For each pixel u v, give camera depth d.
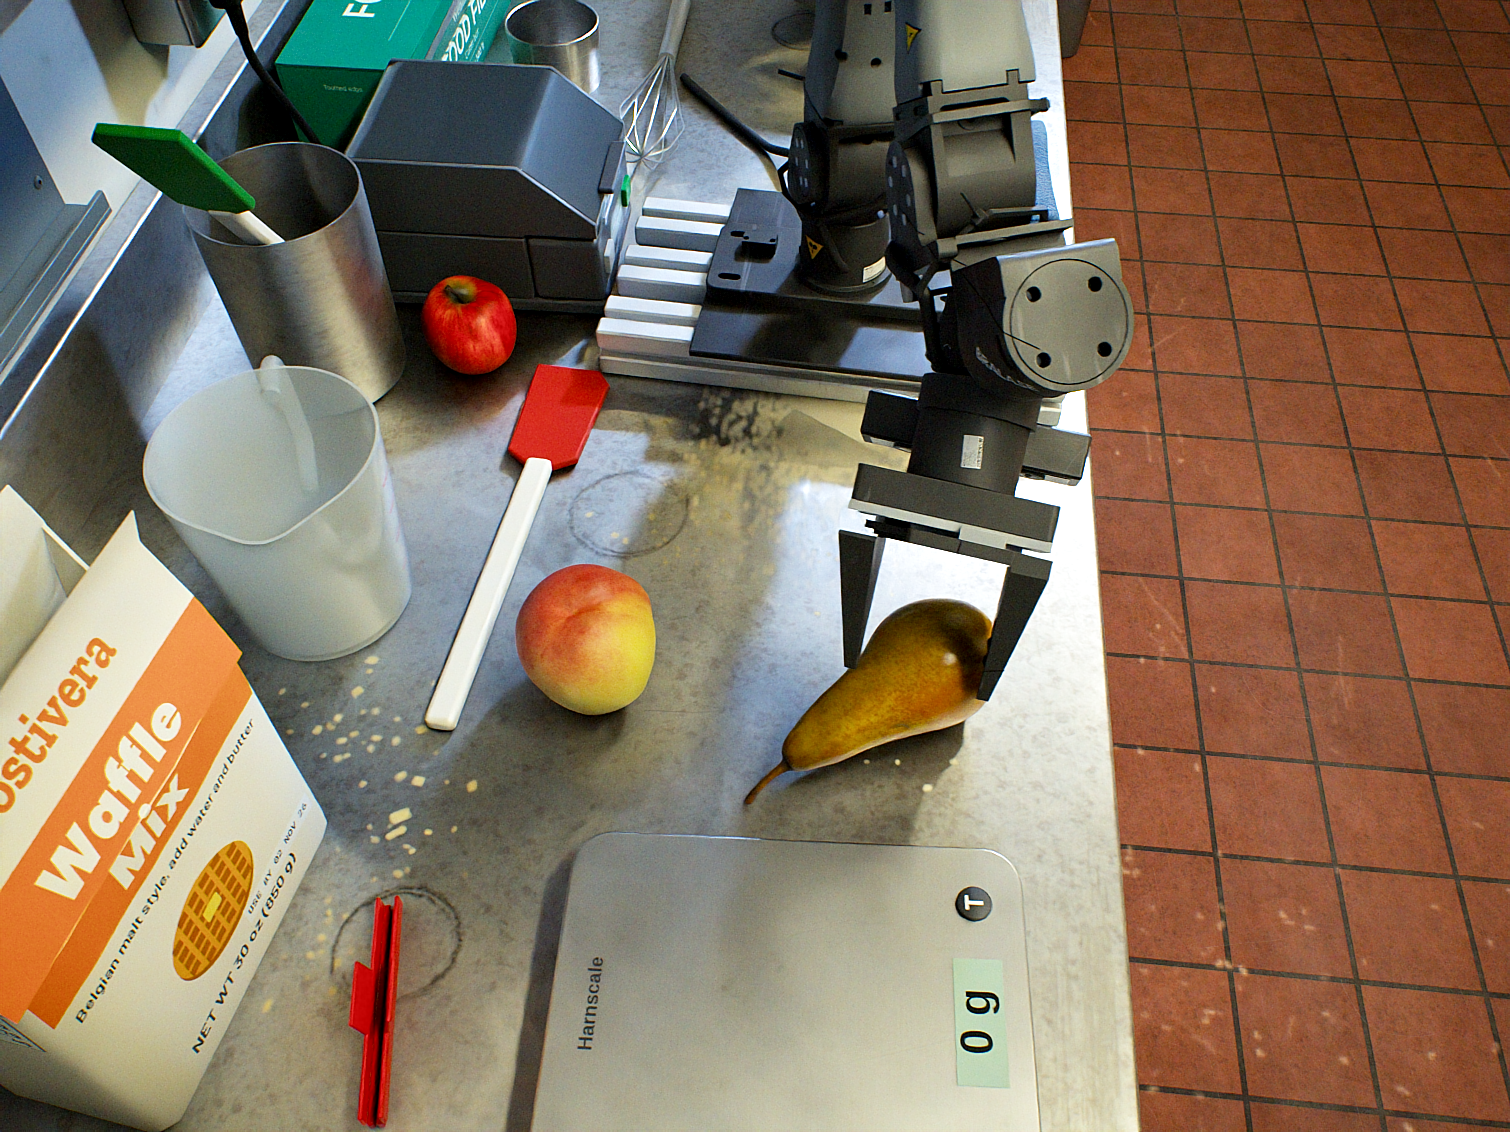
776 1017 0.609
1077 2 2.756
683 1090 0.588
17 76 0.774
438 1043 0.630
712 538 0.831
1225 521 2.023
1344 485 2.071
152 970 0.552
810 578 0.811
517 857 0.692
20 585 0.530
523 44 1.102
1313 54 2.879
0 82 0.753
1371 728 1.788
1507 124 2.709
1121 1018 0.639
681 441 0.885
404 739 0.737
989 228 0.625
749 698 0.755
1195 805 1.713
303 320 0.827
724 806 0.711
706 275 0.932
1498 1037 1.523
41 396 0.783
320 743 0.735
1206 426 2.153
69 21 0.818
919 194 0.609
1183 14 2.985
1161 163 2.619
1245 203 2.536
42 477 0.790
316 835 0.682
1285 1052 1.512
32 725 0.477
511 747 0.734
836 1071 0.593
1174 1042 1.519
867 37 0.741
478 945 0.661
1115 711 1.804
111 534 0.832
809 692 0.758
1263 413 2.172
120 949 0.527
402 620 0.790
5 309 0.758
